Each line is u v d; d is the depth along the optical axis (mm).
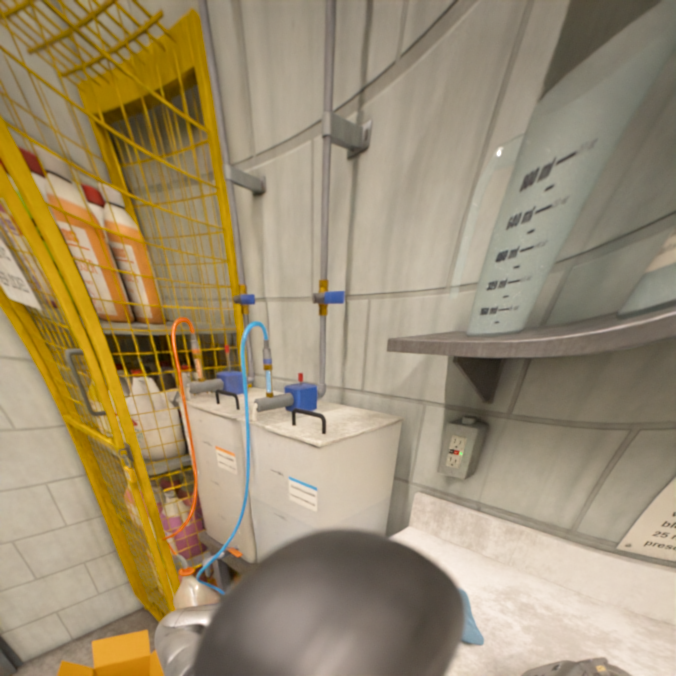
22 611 1699
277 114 927
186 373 1279
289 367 1164
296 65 878
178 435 1271
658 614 723
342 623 129
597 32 628
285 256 1014
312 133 879
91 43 900
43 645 1832
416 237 778
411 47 745
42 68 1313
